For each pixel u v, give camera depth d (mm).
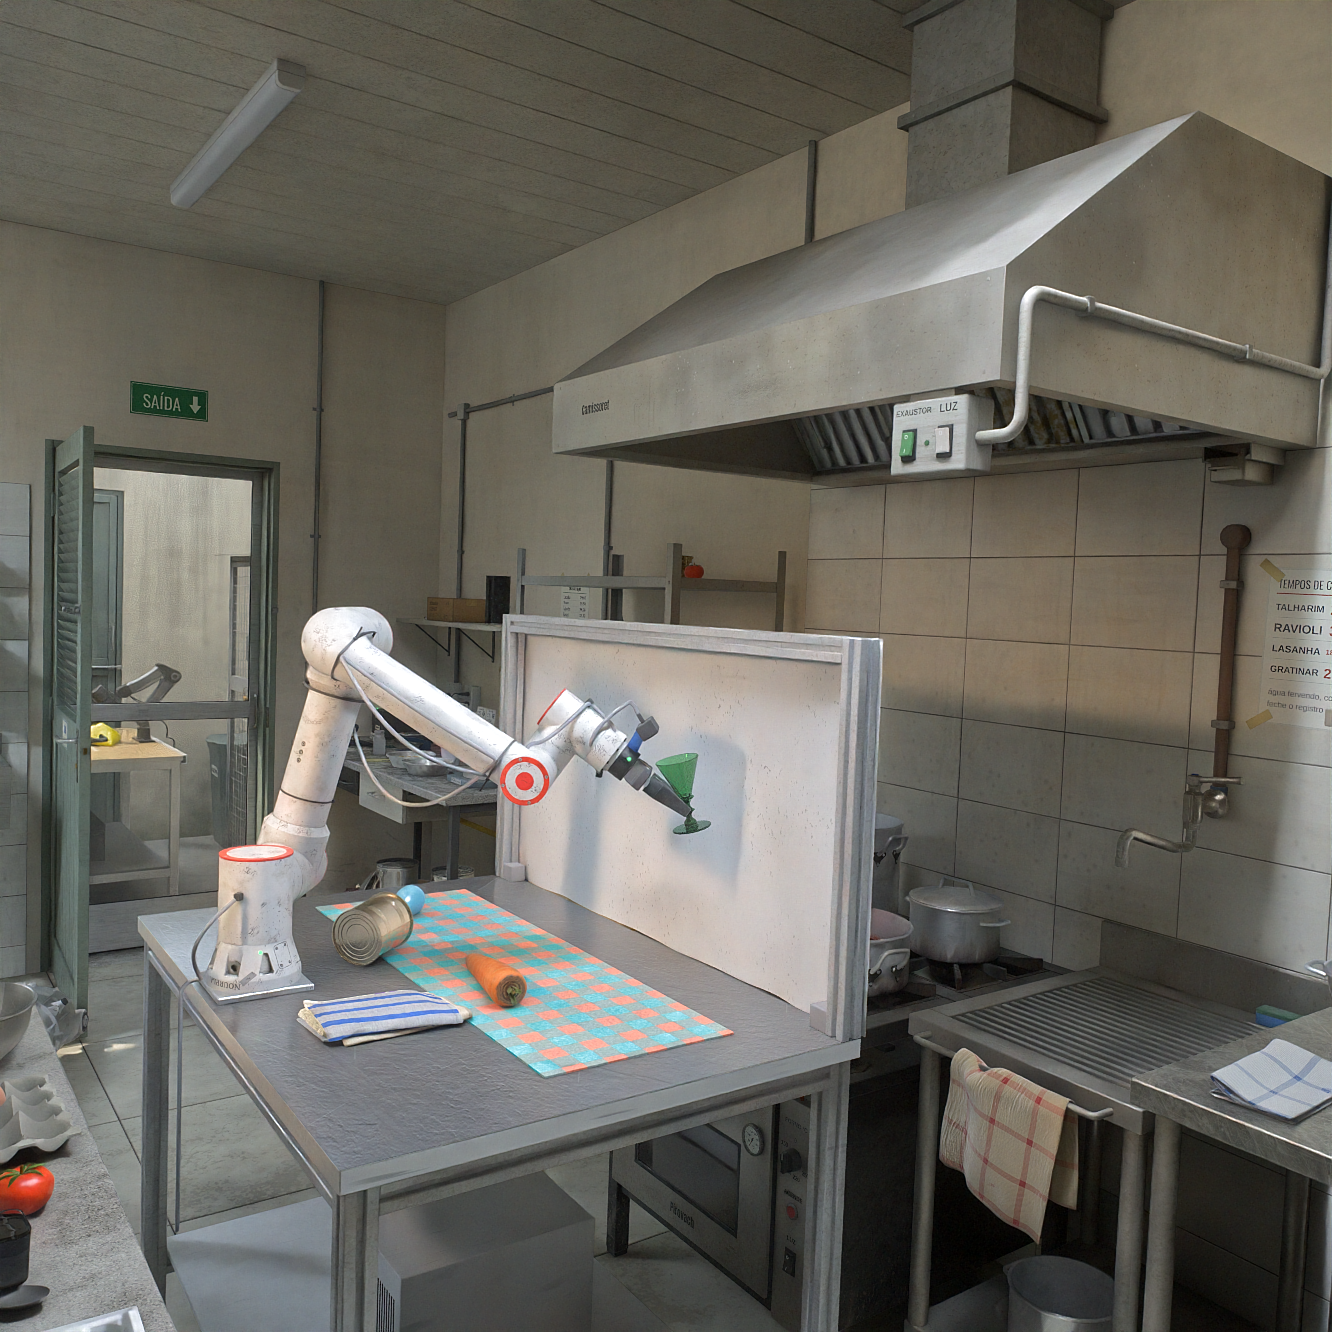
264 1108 1606
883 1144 2290
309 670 2009
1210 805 2293
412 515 5372
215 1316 2110
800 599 3391
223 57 2944
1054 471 2667
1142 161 1819
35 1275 1105
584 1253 2050
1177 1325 2246
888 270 1997
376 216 4151
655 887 2272
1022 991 2354
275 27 2774
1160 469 2452
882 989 2288
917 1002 2341
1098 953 2573
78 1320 1041
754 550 3563
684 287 3861
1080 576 2611
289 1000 1861
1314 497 2194
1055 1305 2240
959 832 2895
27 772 4520
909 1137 2333
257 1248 2331
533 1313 1998
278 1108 1518
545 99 3120
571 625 2449
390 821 5408
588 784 2478
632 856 2344
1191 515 2395
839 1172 1798
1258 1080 1696
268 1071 1586
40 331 4454
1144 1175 1840
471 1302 1927
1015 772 2756
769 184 3505
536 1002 1886
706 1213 2425
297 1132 1451
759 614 3543
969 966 2598
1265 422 2080
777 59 2841
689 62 2874
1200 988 2358
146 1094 2280
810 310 2026
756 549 3555
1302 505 2212
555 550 4566
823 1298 1796
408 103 3179
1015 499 2756
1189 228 1904
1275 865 2254
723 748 2090
